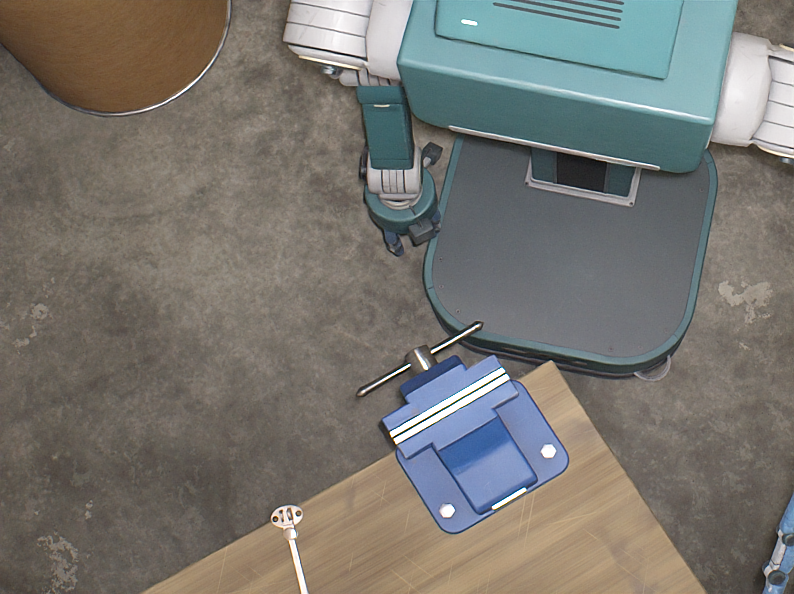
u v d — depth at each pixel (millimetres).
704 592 1627
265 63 2774
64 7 2233
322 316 2594
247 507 2458
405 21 1387
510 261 2390
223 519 2447
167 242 2632
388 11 1389
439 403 1578
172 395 2526
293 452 2499
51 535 2417
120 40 2422
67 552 2408
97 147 2694
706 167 2466
